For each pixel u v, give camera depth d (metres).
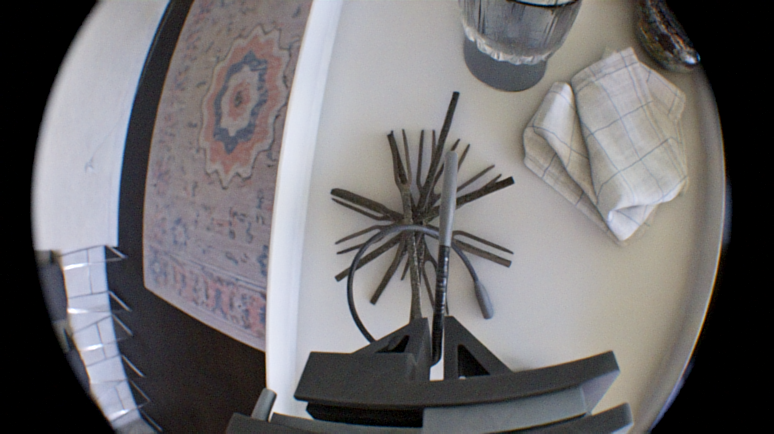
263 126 1.224
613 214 0.175
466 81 0.232
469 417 0.055
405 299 0.245
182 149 1.386
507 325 0.222
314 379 0.071
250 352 1.259
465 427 0.053
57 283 0.959
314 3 0.228
